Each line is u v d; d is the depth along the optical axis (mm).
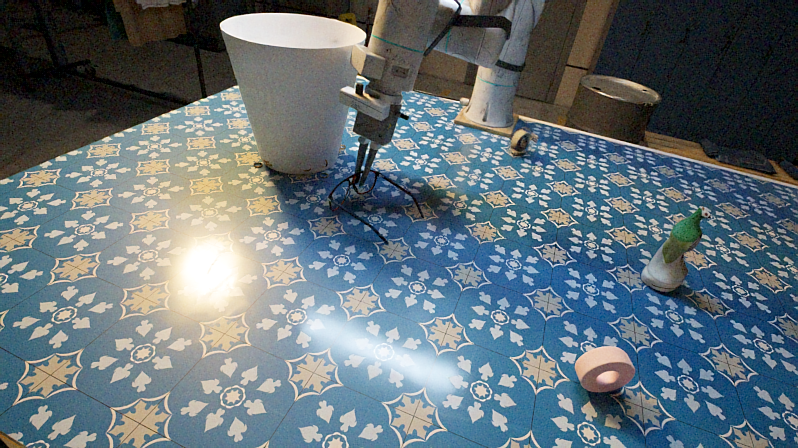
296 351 554
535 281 724
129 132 978
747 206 1050
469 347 594
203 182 847
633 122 2348
